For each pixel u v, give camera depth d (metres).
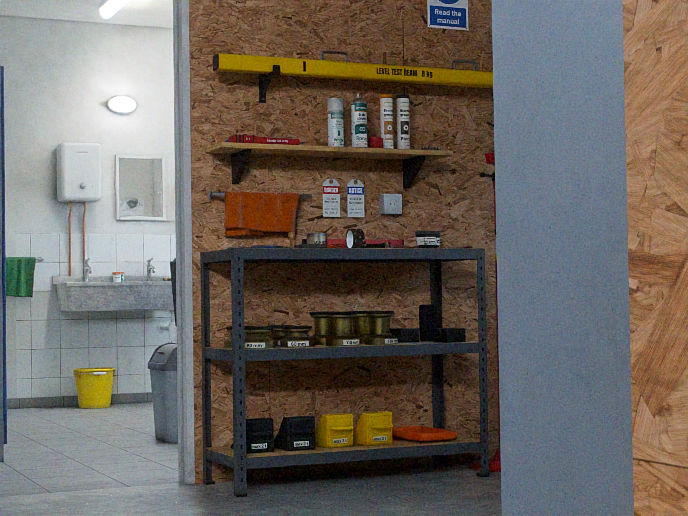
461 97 5.538
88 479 5.172
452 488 4.768
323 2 5.284
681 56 0.588
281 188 5.180
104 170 9.106
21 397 8.815
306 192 5.224
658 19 0.603
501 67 1.036
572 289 0.946
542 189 0.982
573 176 0.945
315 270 5.229
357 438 5.030
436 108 5.485
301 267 5.204
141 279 9.176
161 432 6.559
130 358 9.138
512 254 1.022
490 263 5.570
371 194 5.345
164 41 9.320
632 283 0.621
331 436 4.914
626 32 0.625
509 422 1.026
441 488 4.773
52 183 8.952
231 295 4.692
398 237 5.390
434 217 5.464
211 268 5.046
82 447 6.333
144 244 9.208
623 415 0.890
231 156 5.091
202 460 5.005
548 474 0.976
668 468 0.597
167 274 9.271
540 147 0.985
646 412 0.611
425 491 4.705
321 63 5.115
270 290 5.145
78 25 9.065
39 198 8.911
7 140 8.834
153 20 9.084
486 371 5.082
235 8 5.124
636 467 0.619
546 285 0.977
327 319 5.082
